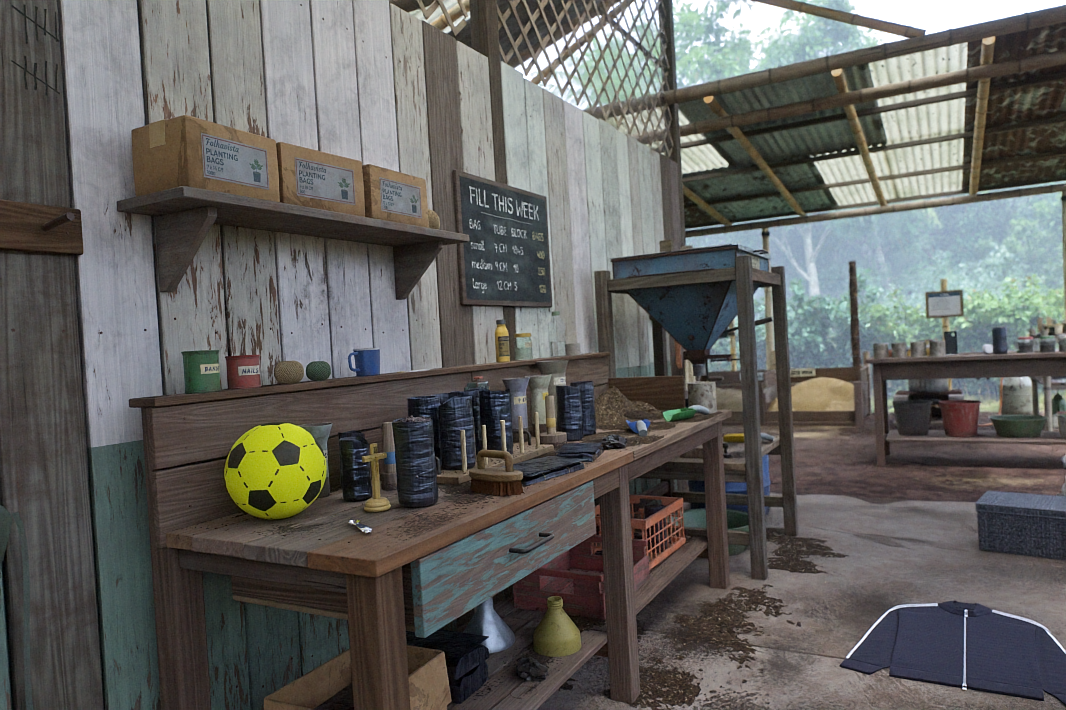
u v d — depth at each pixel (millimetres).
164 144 1516
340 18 2174
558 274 3326
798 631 2626
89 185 1514
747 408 3182
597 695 2240
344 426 1920
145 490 1591
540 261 3148
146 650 1578
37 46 1437
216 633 1728
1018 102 5978
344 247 2149
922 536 3687
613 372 3505
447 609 1369
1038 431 5241
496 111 2920
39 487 1408
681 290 3436
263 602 1538
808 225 26122
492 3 2927
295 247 1986
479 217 2748
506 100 2990
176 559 1516
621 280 3449
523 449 2125
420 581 1308
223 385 1772
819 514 4230
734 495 3981
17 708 1362
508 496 1633
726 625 2714
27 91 1418
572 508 1830
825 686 2215
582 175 3593
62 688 1428
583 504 1885
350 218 1859
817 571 3250
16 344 1384
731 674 2327
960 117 6256
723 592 3060
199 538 1420
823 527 3954
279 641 1886
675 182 4842
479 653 1919
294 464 1467
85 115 1513
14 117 1396
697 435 2839
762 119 5651
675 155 4904
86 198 1507
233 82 1834
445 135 2611
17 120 1401
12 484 1368
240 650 1783
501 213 2886
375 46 2304
